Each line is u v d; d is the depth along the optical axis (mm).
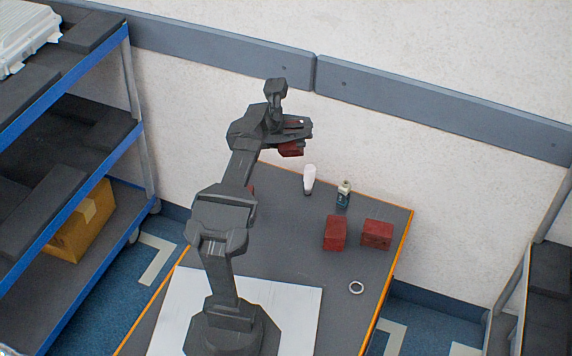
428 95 1321
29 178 1526
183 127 1761
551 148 1278
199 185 1926
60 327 1573
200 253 870
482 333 1826
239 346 1120
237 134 1056
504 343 1587
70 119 1711
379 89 1365
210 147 1775
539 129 1258
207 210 890
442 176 1496
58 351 1711
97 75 1754
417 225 1654
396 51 1301
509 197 1452
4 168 1549
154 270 1959
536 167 1356
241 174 969
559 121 1247
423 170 1508
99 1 1542
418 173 1522
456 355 1765
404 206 1624
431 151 1455
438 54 1263
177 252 2020
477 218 1545
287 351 1205
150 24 1501
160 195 2056
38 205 1421
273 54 1416
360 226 1489
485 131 1323
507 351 1568
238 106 1612
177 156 1868
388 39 1288
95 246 1782
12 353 659
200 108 1676
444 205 1561
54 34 1397
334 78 1394
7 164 1561
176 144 1829
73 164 1572
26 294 1635
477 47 1212
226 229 873
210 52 1489
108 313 1825
